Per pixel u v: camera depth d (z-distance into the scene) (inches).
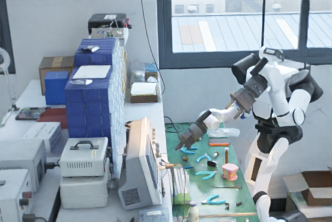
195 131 118.53
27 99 120.17
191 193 105.59
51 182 81.94
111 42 100.03
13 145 81.08
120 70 104.22
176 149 118.77
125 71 130.42
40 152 80.65
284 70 110.52
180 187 103.08
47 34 132.07
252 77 93.83
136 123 82.74
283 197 160.31
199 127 118.76
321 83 147.56
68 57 128.64
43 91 122.09
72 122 81.37
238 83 121.03
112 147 83.50
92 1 129.98
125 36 109.18
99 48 95.42
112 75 87.59
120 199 72.91
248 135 151.66
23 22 130.50
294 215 132.14
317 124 152.16
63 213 73.61
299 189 139.05
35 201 76.43
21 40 132.09
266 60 93.78
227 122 149.62
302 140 153.67
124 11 131.52
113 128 82.32
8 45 136.62
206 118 119.16
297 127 119.39
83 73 86.74
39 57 134.05
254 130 151.23
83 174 74.23
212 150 125.16
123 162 73.85
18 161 76.33
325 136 153.80
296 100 101.63
